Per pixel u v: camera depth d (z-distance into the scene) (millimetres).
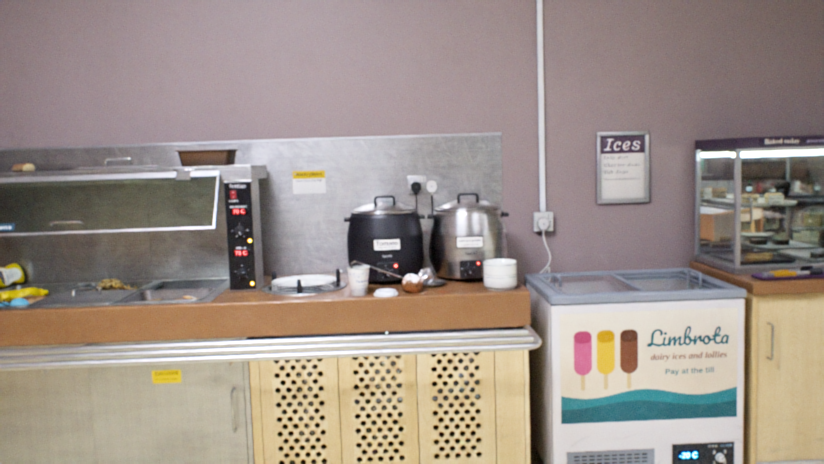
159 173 2901
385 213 3006
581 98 3363
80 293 2976
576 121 3372
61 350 2586
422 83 3336
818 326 2876
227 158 3043
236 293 2953
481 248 3004
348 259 3125
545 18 3324
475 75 3339
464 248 3001
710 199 3336
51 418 2851
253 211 2955
